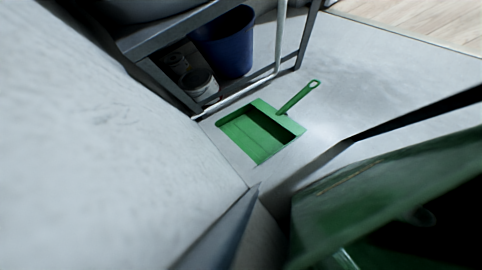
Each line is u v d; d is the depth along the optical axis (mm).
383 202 123
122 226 85
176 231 113
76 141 102
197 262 66
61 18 264
